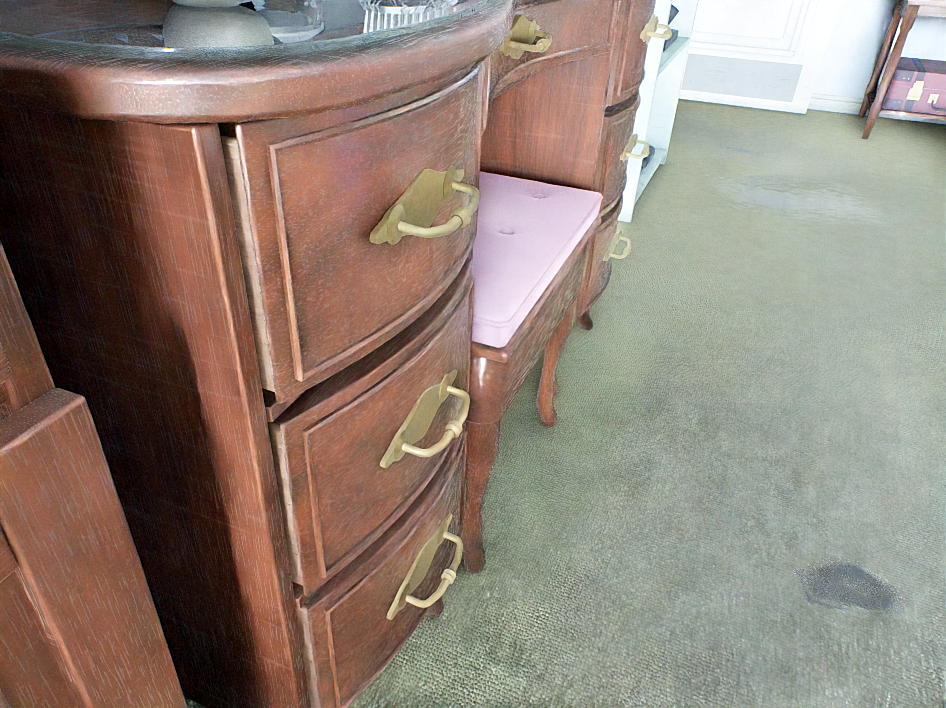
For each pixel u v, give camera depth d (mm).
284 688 585
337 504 521
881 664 930
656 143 2572
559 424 1312
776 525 1124
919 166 2676
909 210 2294
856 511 1157
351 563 587
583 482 1186
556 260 892
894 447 1297
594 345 1546
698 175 2514
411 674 888
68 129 354
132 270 391
